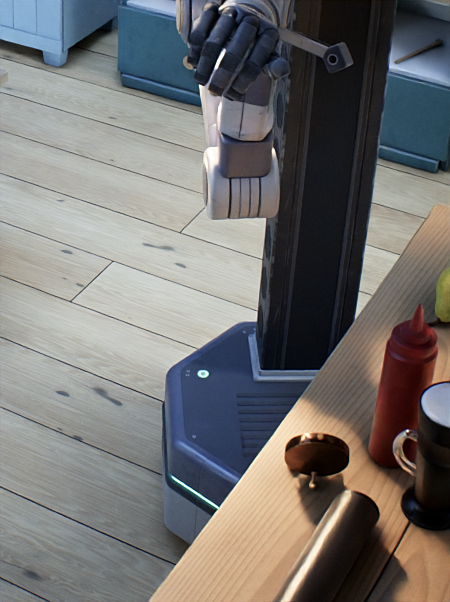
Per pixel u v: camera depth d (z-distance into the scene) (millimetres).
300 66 1984
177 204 3262
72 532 2275
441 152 3362
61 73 3910
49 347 2753
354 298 2199
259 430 2164
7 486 2378
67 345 2759
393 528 1272
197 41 1175
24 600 2129
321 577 1157
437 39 3478
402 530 1270
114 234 3141
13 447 2474
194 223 3185
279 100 2086
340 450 1299
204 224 3181
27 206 3251
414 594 1192
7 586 2157
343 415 1430
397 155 3429
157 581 2170
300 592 1139
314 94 2006
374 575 1216
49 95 3783
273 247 2150
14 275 2987
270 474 1348
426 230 1766
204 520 2146
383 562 1231
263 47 1169
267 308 2212
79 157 3468
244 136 1499
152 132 3590
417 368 1280
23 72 3915
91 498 2352
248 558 1241
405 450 1337
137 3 3722
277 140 2106
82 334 2793
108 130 3600
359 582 1209
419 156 3399
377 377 1489
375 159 2063
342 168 2071
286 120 2031
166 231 3154
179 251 3077
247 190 1543
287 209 2111
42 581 2169
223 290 2938
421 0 3654
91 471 2416
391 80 3355
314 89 2002
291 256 2156
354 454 1373
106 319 2841
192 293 2927
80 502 2342
